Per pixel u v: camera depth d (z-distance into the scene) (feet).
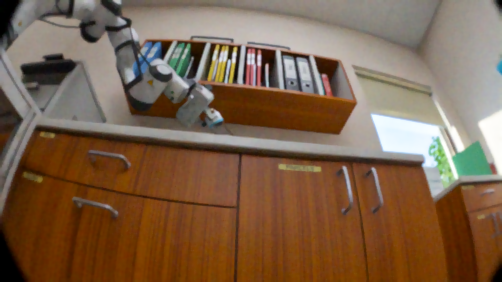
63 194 1.413
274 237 1.545
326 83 4.123
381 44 7.212
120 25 2.588
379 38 7.511
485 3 3.764
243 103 3.754
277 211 1.664
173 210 1.550
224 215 1.592
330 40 6.546
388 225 1.683
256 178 1.799
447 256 2.253
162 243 1.397
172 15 6.305
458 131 5.203
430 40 6.863
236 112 3.910
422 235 1.643
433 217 1.760
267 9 7.075
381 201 1.670
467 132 5.263
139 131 1.809
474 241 1.870
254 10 7.050
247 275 1.363
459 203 2.302
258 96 3.639
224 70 3.870
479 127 4.757
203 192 1.669
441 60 6.389
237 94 3.609
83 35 2.412
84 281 1.086
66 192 1.430
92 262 1.189
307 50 5.943
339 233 1.612
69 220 1.312
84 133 1.751
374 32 7.456
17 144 1.074
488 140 4.371
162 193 1.609
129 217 1.453
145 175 1.666
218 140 1.873
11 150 1.004
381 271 1.443
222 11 6.738
